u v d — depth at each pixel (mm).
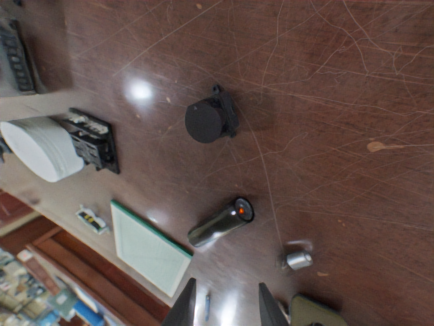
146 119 215
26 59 260
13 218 2452
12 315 3756
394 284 174
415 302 174
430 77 104
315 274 214
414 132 116
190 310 68
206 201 239
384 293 184
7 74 255
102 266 1470
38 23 217
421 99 109
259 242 231
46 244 1515
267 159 169
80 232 611
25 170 528
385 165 131
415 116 113
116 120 241
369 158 132
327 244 185
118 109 229
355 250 174
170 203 280
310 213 176
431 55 100
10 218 2424
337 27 108
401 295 177
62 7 191
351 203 154
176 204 274
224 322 416
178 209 278
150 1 148
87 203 448
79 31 196
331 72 118
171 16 146
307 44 117
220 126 136
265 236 221
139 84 194
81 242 1587
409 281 167
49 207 623
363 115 122
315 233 185
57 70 245
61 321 5436
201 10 135
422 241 146
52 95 280
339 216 165
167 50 161
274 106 144
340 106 125
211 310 418
